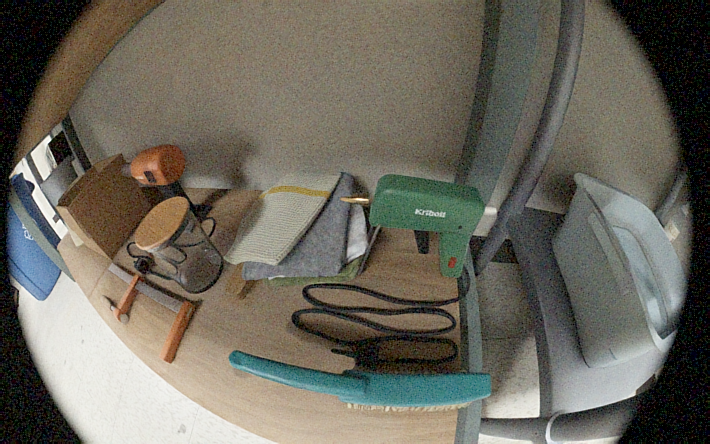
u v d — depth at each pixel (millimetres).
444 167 411
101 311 250
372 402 163
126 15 110
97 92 322
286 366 179
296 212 352
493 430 211
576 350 166
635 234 209
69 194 296
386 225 254
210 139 456
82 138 490
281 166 488
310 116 387
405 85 313
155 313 273
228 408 189
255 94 363
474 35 219
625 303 101
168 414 277
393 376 180
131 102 372
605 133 219
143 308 276
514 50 163
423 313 282
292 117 393
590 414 64
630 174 232
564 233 258
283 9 235
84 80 208
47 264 396
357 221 351
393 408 193
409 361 233
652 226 153
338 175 413
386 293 308
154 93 357
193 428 271
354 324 278
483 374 167
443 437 161
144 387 308
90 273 316
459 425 189
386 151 415
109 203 338
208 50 289
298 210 356
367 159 437
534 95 251
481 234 519
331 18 246
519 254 318
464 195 214
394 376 179
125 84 324
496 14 142
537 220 349
